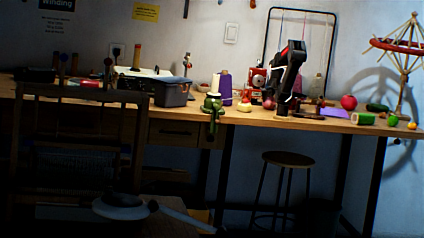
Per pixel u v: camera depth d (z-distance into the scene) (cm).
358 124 493.3
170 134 479.1
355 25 548.9
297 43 469.9
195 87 539.3
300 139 558.6
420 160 576.5
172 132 474.6
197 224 246.3
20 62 517.5
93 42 522.5
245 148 553.4
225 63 539.4
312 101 492.6
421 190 581.2
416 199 582.0
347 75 555.0
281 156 510.5
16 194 297.5
